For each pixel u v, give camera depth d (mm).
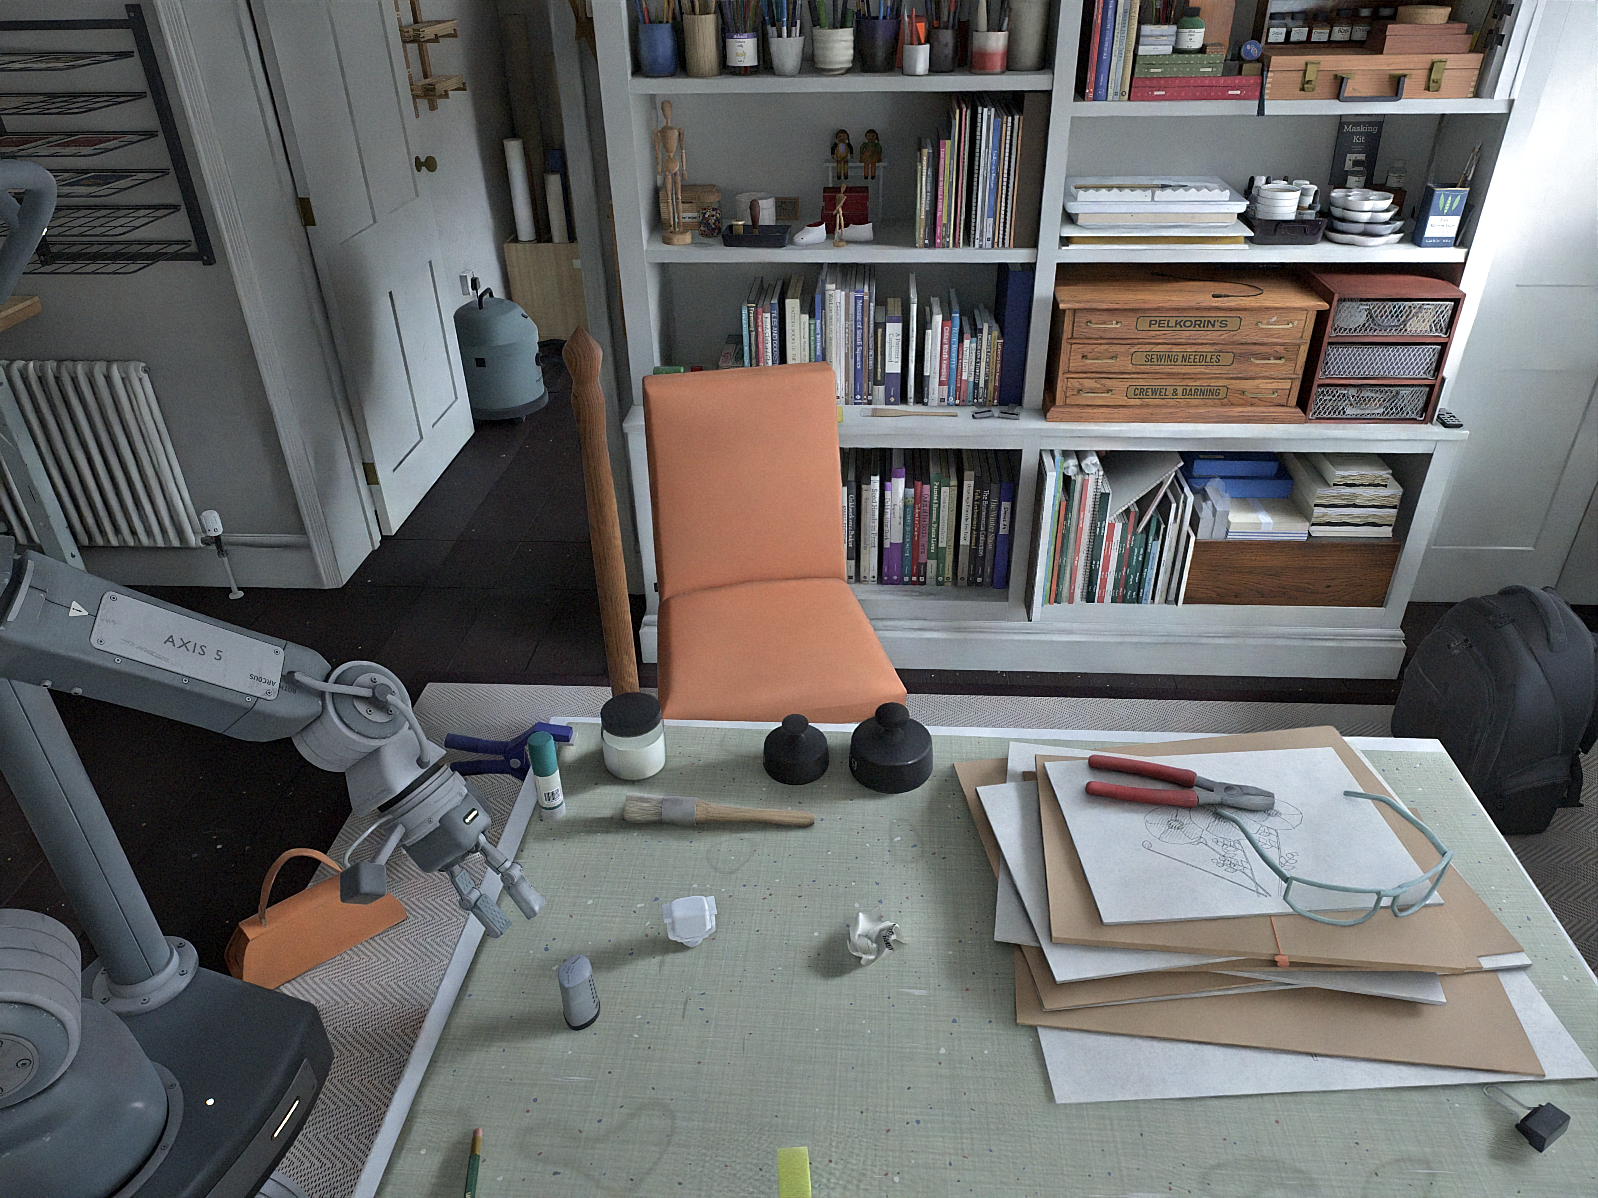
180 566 3315
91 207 2749
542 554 3479
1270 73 2244
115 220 2793
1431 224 2385
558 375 4829
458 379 4111
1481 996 909
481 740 1228
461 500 3811
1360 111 2267
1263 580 2749
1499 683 2229
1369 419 2535
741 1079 862
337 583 3320
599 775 1169
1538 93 2225
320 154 3095
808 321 2585
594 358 1055
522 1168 804
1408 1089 845
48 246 2834
